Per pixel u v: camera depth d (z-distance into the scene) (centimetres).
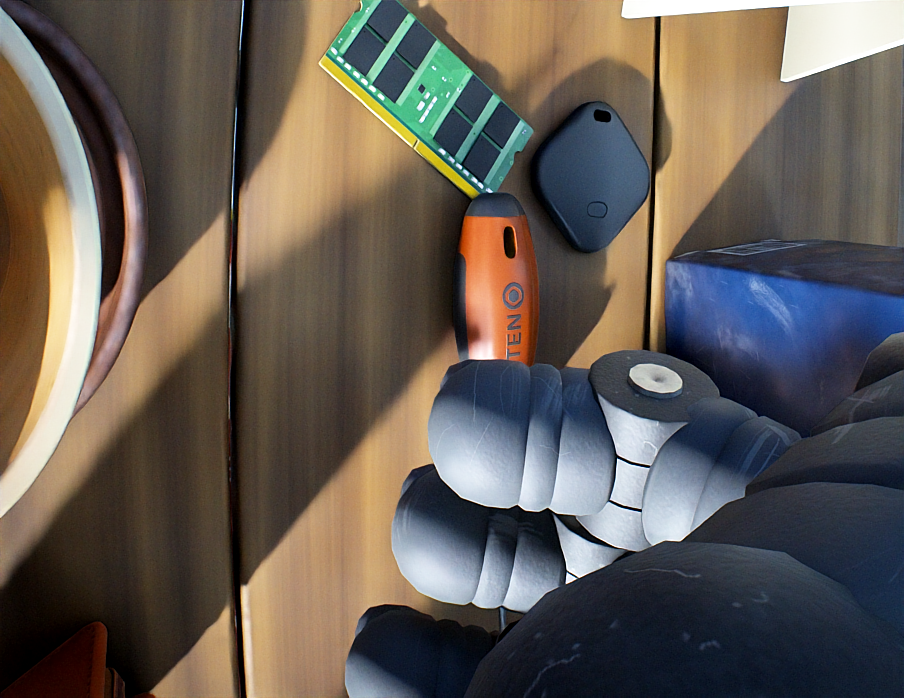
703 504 7.0
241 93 23.0
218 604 21.5
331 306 23.4
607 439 7.6
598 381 8.0
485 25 25.9
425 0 24.9
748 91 31.6
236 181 23.1
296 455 22.8
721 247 30.5
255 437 22.2
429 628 8.8
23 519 18.8
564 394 7.9
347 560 23.5
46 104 11.5
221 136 21.8
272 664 22.2
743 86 31.4
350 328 23.7
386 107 24.2
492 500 7.7
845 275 22.6
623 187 27.7
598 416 7.7
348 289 23.7
